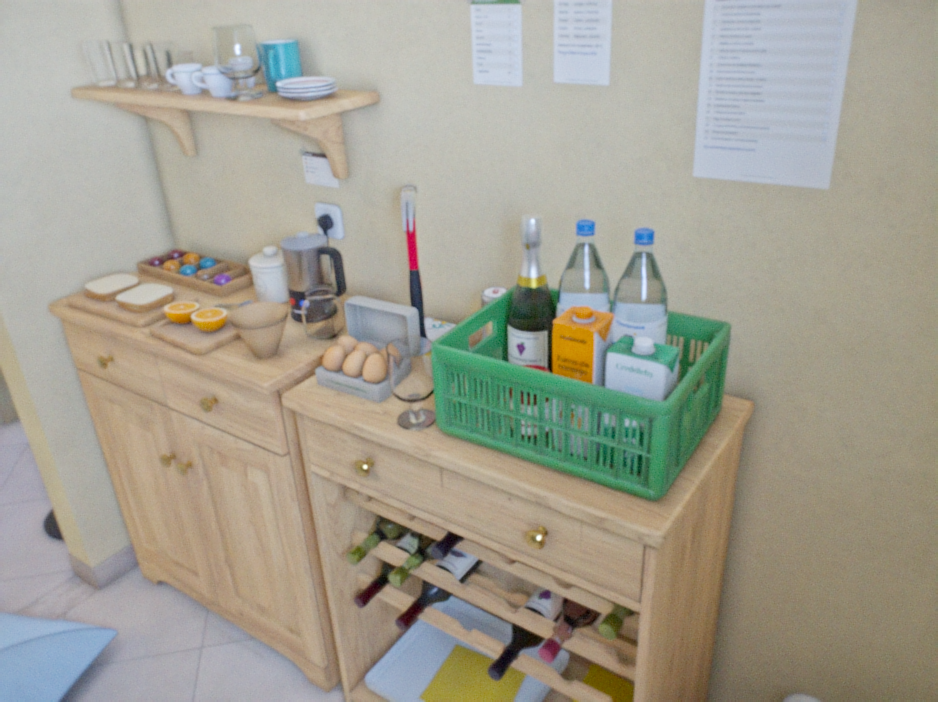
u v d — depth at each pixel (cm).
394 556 163.2
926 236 111.6
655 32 121.8
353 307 152.7
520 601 171.9
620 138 132.2
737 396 139.3
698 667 156.4
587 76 131.1
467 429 127.6
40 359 198.5
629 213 136.9
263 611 196.9
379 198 169.8
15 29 176.1
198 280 192.4
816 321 125.7
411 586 195.8
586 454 121.1
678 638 135.1
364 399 142.9
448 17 141.8
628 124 130.4
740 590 156.6
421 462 132.8
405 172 162.6
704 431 124.9
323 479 157.7
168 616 218.4
